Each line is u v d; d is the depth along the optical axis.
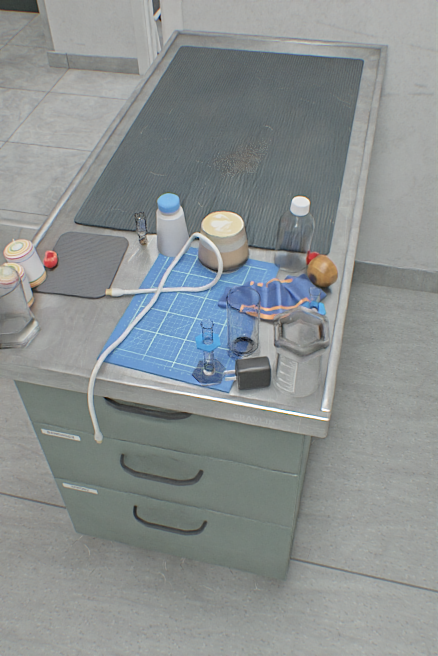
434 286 2.307
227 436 1.134
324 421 0.933
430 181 2.020
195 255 1.190
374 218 2.169
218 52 1.754
